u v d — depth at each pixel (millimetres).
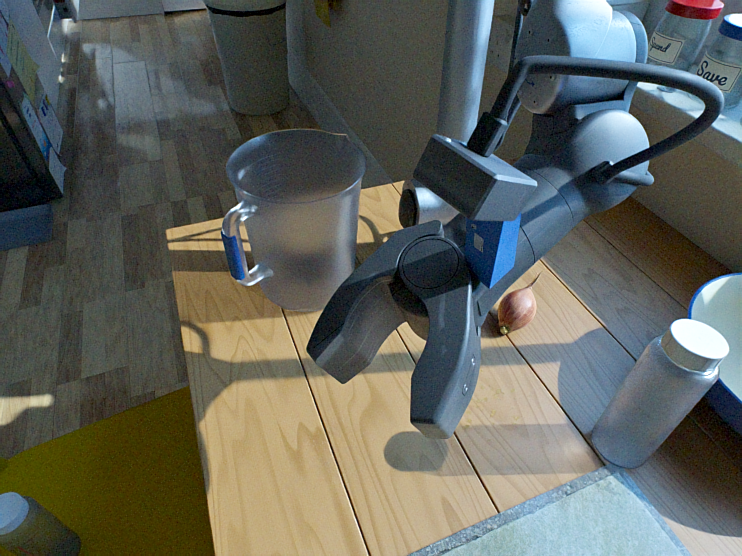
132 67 2988
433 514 436
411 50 1415
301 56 2544
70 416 1299
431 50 1309
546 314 614
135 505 722
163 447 788
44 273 1684
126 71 2942
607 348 578
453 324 286
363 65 1794
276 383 530
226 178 2141
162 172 2161
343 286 322
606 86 331
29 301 1589
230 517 429
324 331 317
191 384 526
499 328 595
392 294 322
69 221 1893
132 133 2403
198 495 735
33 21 2362
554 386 537
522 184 219
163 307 1587
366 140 1962
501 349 572
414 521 431
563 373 550
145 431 807
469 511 439
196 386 524
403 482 456
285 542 416
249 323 590
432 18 1265
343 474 460
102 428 808
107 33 3401
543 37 325
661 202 764
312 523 428
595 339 587
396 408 512
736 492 459
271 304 613
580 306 626
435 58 1300
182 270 653
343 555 410
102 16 3621
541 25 327
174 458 775
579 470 469
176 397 854
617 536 425
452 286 297
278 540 417
